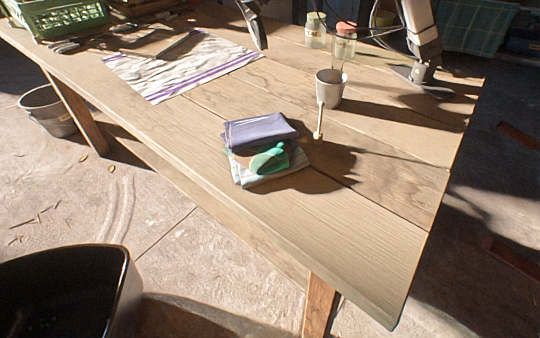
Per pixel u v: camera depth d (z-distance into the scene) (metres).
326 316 0.673
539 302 1.079
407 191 0.528
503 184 1.509
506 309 1.058
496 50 2.115
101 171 1.567
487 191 1.472
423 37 0.713
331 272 0.414
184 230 1.292
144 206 1.391
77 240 1.256
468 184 1.507
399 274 0.412
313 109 0.730
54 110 1.651
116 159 1.638
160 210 1.374
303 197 0.517
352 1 2.852
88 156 1.657
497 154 1.685
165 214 1.357
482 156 1.671
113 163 1.614
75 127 1.793
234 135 0.625
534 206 1.405
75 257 1.008
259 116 0.700
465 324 1.018
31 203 1.407
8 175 1.547
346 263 0.424
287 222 0.477
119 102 0.751
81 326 1.001
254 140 0.569
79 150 1.695
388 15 2.898
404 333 0.994
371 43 2.954
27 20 1.019
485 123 1.916
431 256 1.204
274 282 1.120
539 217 1.358
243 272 1.149
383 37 2.973
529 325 1.022
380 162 0.586
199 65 0.915
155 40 1.029
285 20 2.243
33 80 2.328
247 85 0.821
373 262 0.425
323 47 1.030
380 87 0.817
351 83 0.833
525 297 1.090
